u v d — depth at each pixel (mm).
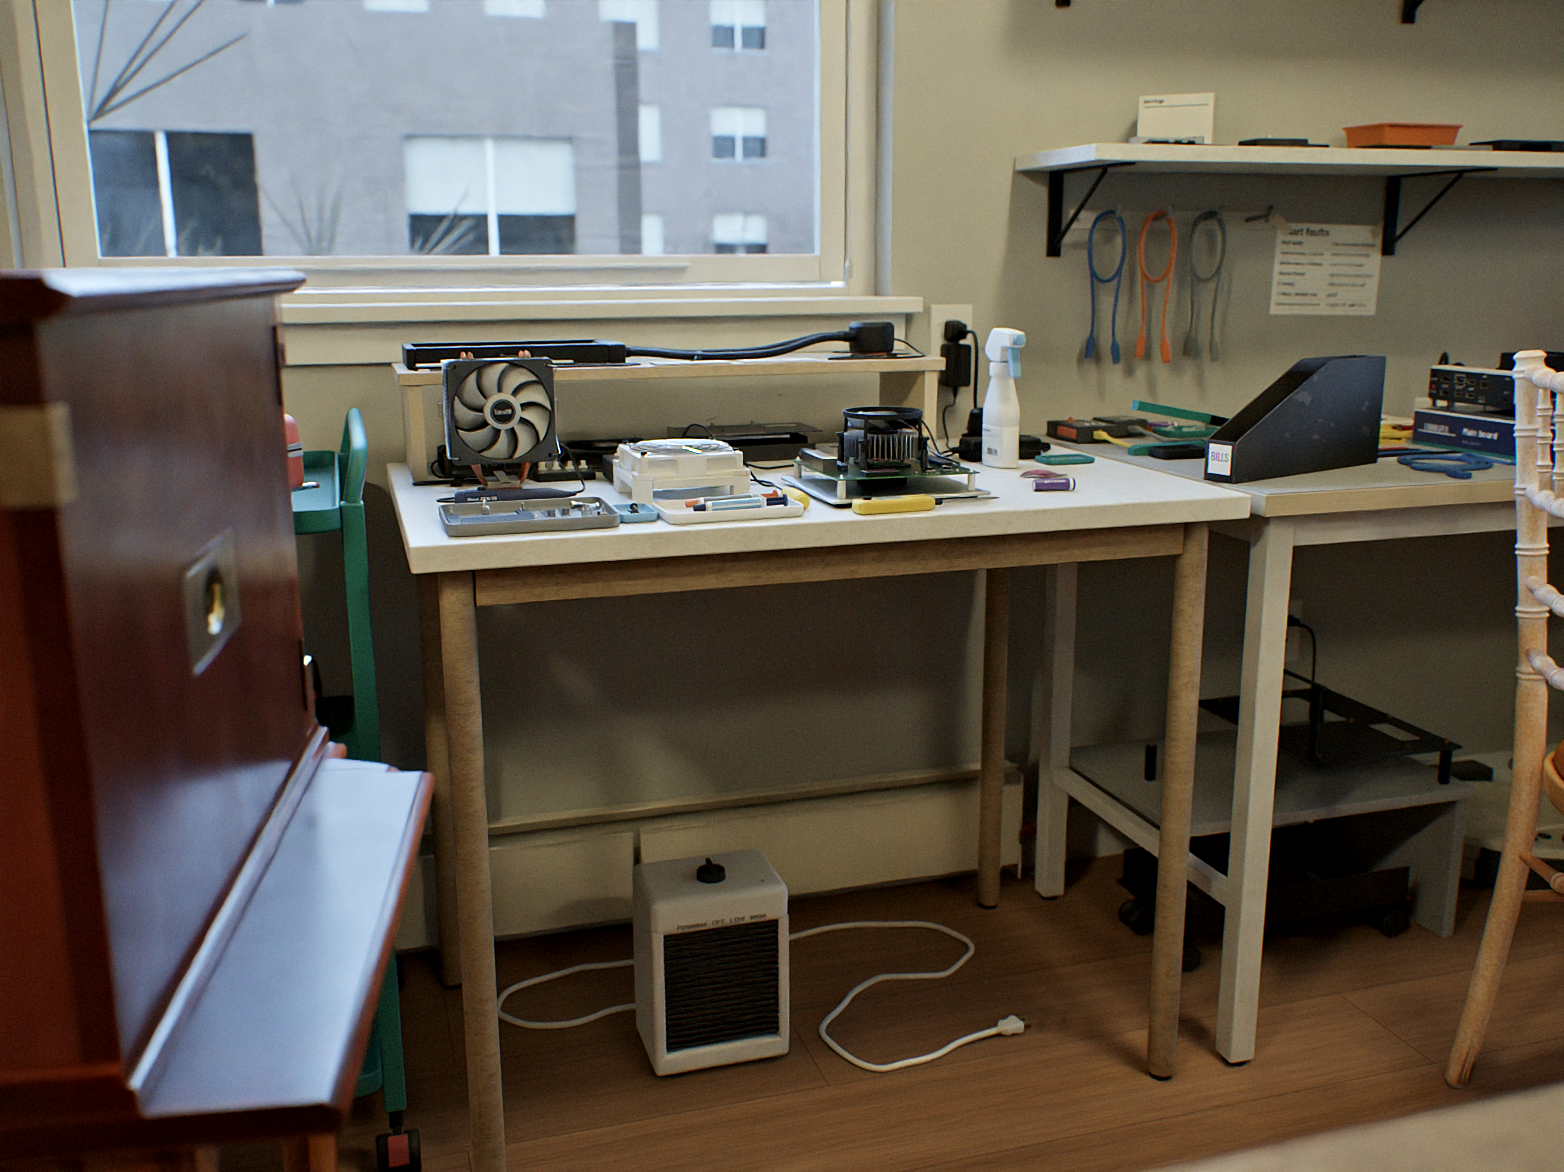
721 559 1496
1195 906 2053
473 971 1504
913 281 2174
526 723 2140
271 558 872
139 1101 568
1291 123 2308
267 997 660
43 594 526
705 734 2230
